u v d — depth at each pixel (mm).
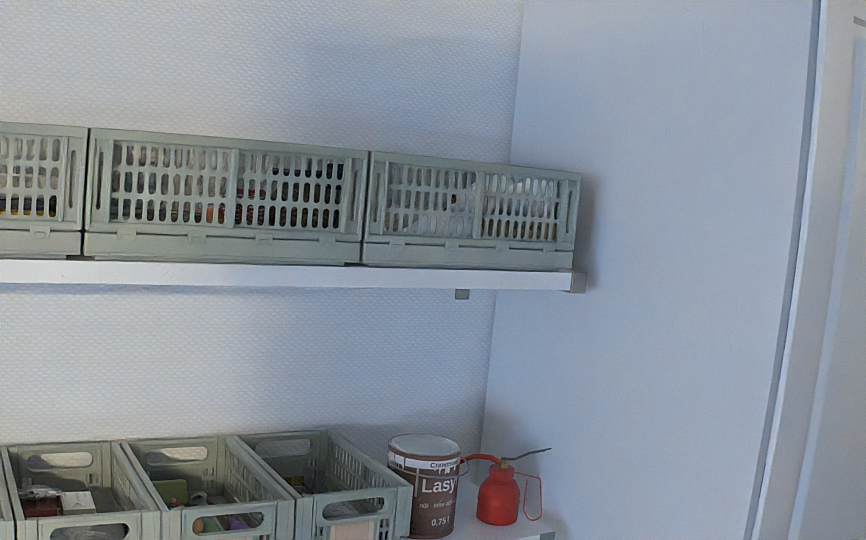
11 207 854
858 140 1030
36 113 1106
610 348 1286
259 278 1003
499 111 1495
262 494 1145
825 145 992
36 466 1176
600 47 1307
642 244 1231
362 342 1427
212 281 973
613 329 1281
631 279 1250
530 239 1202
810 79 992
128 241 909
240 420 1336
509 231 1182
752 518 1064
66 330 1174
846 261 1051
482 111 1478
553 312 1401
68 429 1195
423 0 1385
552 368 1401
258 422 1352
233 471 1253
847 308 1069
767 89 1040
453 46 1428
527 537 1283
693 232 1149
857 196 1045
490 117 1488
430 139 1434
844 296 1060
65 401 1187
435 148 1441
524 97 1472
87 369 1198
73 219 879
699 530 1125
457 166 1112
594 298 1318
